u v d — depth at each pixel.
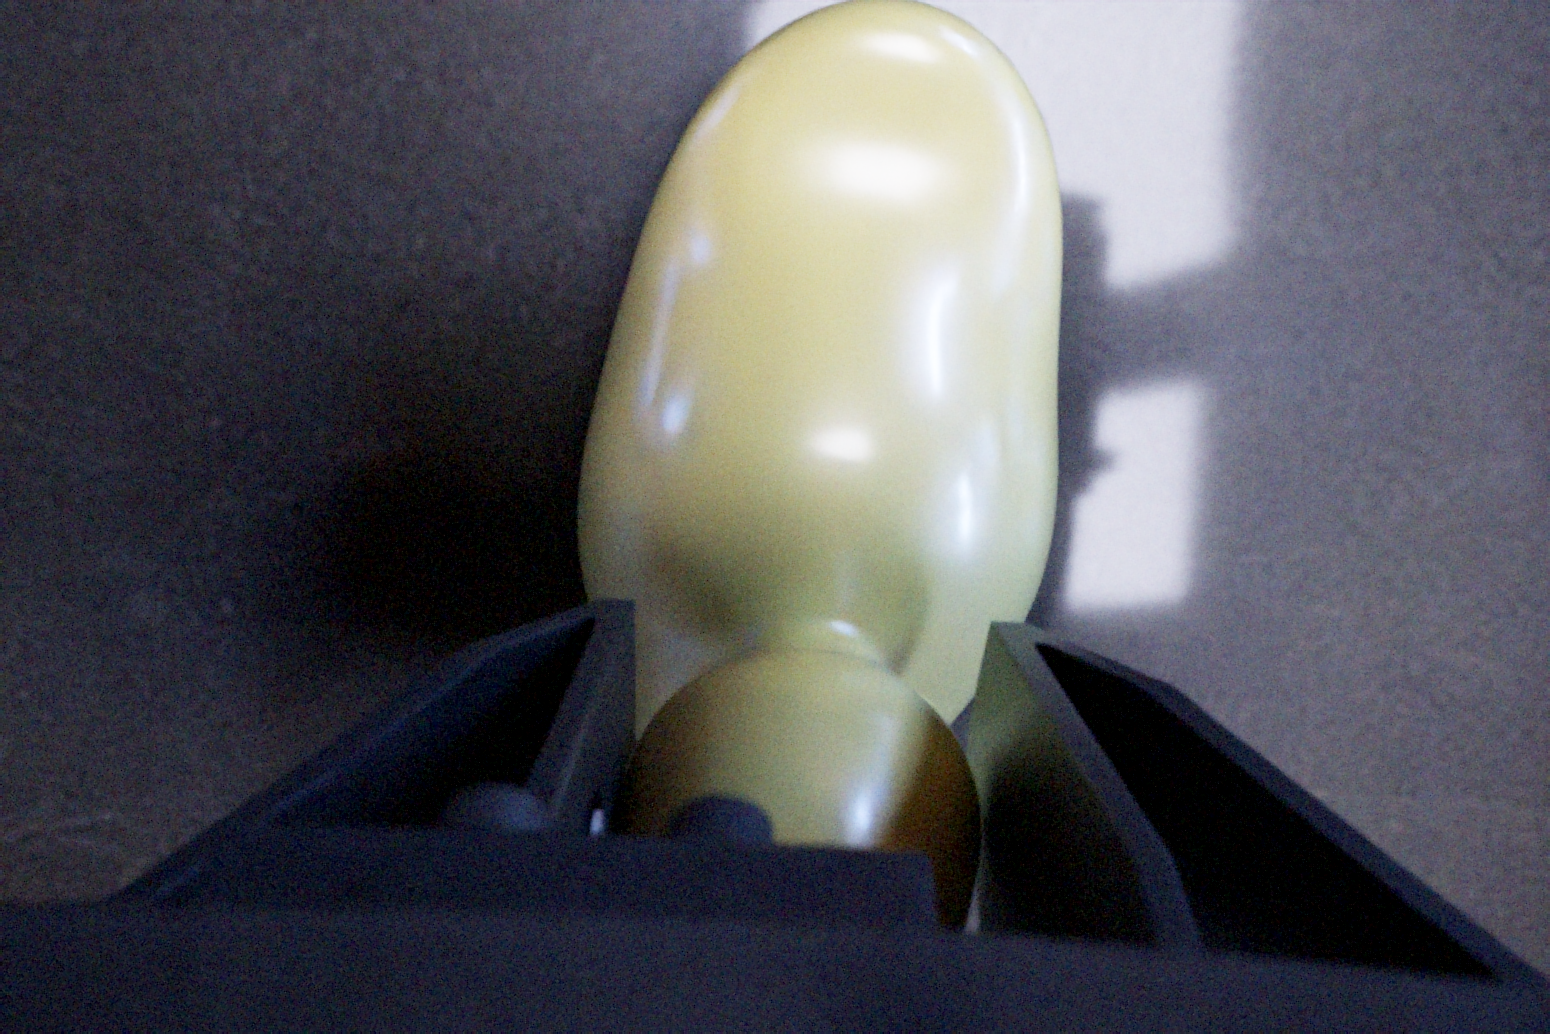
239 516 0.148
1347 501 0.142
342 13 0.128
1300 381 0.138
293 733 0.158
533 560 0.148
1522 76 0.127
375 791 0.084
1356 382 0.138
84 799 0.162
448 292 0.137
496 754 0.095
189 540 0.149
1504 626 0.147
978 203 0.103
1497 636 0.148
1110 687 0.093
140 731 0.158
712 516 0.104
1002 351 0.106
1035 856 0.084
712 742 0.091
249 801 0.078
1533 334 0.135
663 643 0.115
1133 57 0.127
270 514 0.147
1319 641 0.149
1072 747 0.078
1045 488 0.112
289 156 0.133
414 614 0.152
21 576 0.151
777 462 0.101
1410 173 0.130
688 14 0.126
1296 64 0.126
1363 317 0.135
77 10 0.129
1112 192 0.131
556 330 0.138
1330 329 0.136
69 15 0.129
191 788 0.161
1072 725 0.082
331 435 0.144
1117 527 0.144
